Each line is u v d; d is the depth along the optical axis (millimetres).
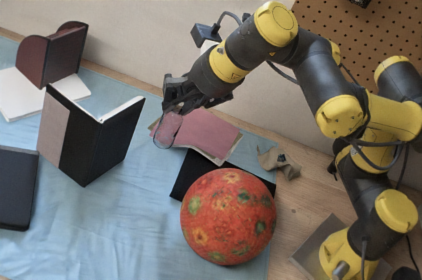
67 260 834
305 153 1266
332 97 643
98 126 839
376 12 1002
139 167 1039
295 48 700
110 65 1226
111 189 974
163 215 976
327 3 1008
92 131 853
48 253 829
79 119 853
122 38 1169
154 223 955
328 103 641
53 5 1135
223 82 758
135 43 1174
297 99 1208
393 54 1059
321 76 670
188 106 890
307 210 1127
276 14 665
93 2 1116
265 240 864
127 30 1153
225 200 836
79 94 1107
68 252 845
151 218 961
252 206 841
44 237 848
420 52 1043
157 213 974
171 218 978
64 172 955
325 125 645
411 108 731
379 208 896
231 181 860
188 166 1057
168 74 800
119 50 1193
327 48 721
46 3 1134
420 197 1315
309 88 677
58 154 935
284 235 1051
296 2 1018
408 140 744
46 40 980
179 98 838
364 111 670
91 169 927
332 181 1228
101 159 936
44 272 802
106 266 854
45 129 920
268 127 1279
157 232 943
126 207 957
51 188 923
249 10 1074
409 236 1189
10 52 1136
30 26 1183
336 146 1183
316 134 1270
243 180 867
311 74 681
